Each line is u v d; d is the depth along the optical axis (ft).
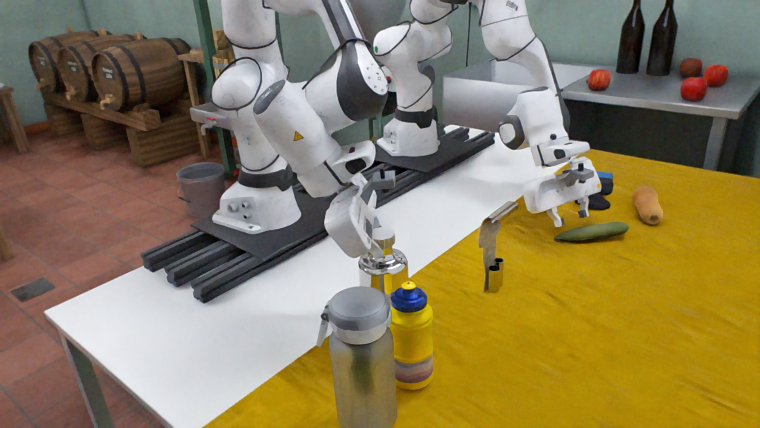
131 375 3.182
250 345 3.366
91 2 16.194
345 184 2.913
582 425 2.681
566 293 3.668
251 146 4.144
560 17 7.809
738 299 3.509
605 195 4.989
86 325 3.643
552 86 4.453
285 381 3.065
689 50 6.949
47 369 6.806
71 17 16.350
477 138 6.223
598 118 7.992
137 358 3.314
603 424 2.679
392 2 7.957
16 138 14.426
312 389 2.998
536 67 4.432
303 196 4.963
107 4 15.652
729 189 4.961
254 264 4.043
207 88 14.025
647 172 5.406
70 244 9.787
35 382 6.606
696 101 5.846
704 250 4.057
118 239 9.861
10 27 15.241
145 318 3.677
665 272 3.827
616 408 2.765
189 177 10.736
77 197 11.722
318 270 4.105
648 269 3.872
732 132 6.779
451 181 5.477
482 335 3.328
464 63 9.058
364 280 3.201
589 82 6.450
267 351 3.307
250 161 4.216
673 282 3.714
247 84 3.763
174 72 12.967
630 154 7.890
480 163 5.870
